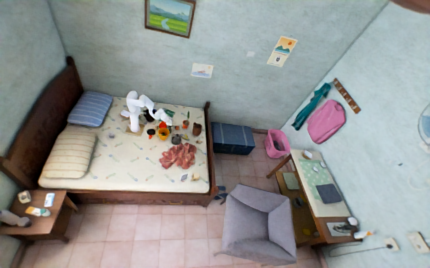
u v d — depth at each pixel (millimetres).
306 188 2374
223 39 2358
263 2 2067
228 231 2151
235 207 2320
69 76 2356
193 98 3082
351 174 2364
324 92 2777
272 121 3694
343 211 2304
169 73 2681
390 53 2084
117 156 2269
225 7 2078
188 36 2271
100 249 2097
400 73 1975
